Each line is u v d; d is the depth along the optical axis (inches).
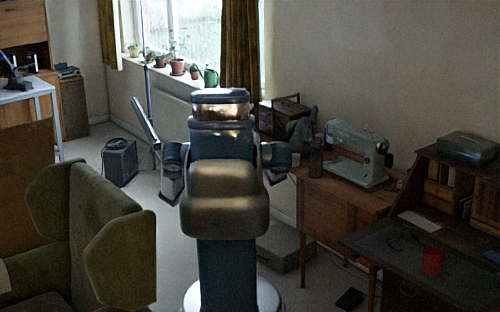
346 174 136.50
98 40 252.58
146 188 204.49
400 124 137.29
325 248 168.34
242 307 121.79
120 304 103.04
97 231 110.97
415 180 122.61
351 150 151.85
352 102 147.67
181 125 211.92
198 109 108.39
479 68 117.80
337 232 134.81
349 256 133.26
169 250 169.27
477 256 107.37
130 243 100.87
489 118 118.65
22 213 123.18
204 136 109.22
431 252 104.30
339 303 144.12
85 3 244.90
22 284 119.47
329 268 159.49
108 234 98.20
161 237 175.66
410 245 111.47
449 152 117.13
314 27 151.91
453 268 104.32
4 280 116.66
